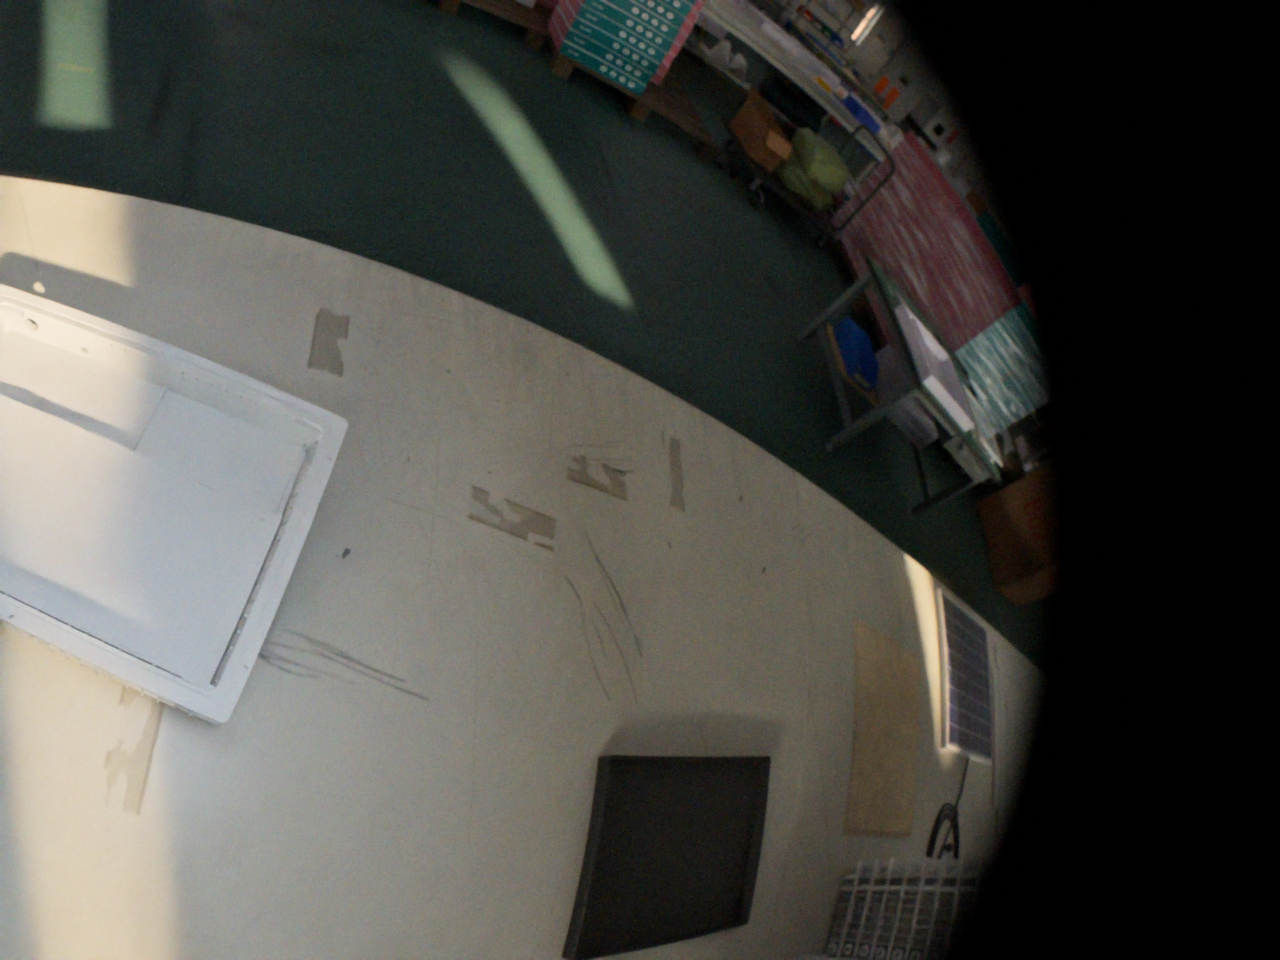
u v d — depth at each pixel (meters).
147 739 0.542
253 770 0.534
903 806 0.448
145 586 0.536
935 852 0.399
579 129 2.048
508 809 0.516
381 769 0.533
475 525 0.613
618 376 0.689
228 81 1.945
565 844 0.500
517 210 1.779
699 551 0.608
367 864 0.503
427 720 0.548
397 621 0.579
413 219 1.718
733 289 1.780
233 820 0.519
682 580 0.595
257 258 0.720
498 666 0.564
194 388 0.597
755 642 0.566
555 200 1.824
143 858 0.506
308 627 0.577
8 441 0.578
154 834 0.514
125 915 0.488
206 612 0.530
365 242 1.669
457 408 0.659
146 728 0.545
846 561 0.607
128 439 0.597
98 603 0.531
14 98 1.893
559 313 1.625
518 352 0.691
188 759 0.537
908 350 1.025
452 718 0.548
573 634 0.574
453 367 0.677
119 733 0.543
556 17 2.117
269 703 0.554
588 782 0.521
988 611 1.277
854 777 0.483
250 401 0.579
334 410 0.652
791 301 1.824
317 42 2.102
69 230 0.731
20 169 1.747
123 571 0.540
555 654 0.568
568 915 0.472
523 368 0.683
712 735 0.529
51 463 0.571
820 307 1.855
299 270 0.716
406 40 2.181
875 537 0.624
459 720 0.547
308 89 1.950
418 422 0.651
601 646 0.570
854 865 0.432
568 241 1.748
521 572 0.597
